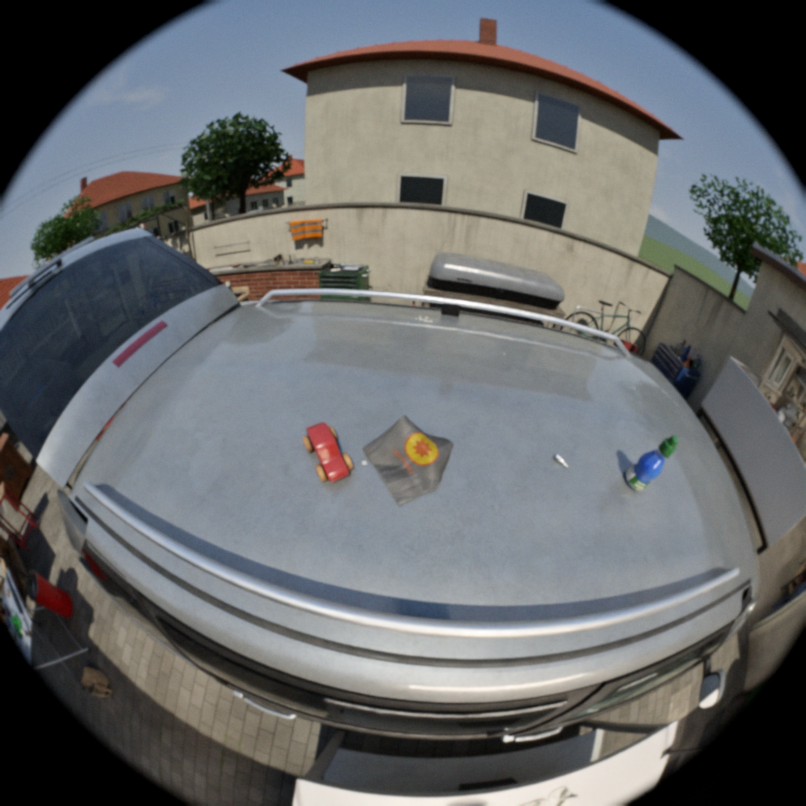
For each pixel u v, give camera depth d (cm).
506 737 40.1
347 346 79.7
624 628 27.7
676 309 291.8
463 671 27.1
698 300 238.5
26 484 116.0
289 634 29.4
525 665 26.8
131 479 42.6
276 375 68.0
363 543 40.4
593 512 43.8
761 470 88.3
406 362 74.6
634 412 65.7
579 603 32.5
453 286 312.4
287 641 28.8
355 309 103.7
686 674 61.7
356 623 27.4
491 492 47.4
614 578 34.5
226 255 390.1
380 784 42.7
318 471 45.3
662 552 36.0
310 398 62.3
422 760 57.2
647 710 54.5
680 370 251.2
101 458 45.6
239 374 68.2
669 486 47.0
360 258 384.8
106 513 35.7
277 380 66.6
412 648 29.7
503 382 70.5
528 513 44.4
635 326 371.5
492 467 51.2
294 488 46.2
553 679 24.7
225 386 64.4
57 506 126.4
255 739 61.5
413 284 404.2
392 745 74.3
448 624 27.5
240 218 343.3
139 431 52.4
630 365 91.4
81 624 61.9
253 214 337.1
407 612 33.4
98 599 89.8
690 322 262.6
